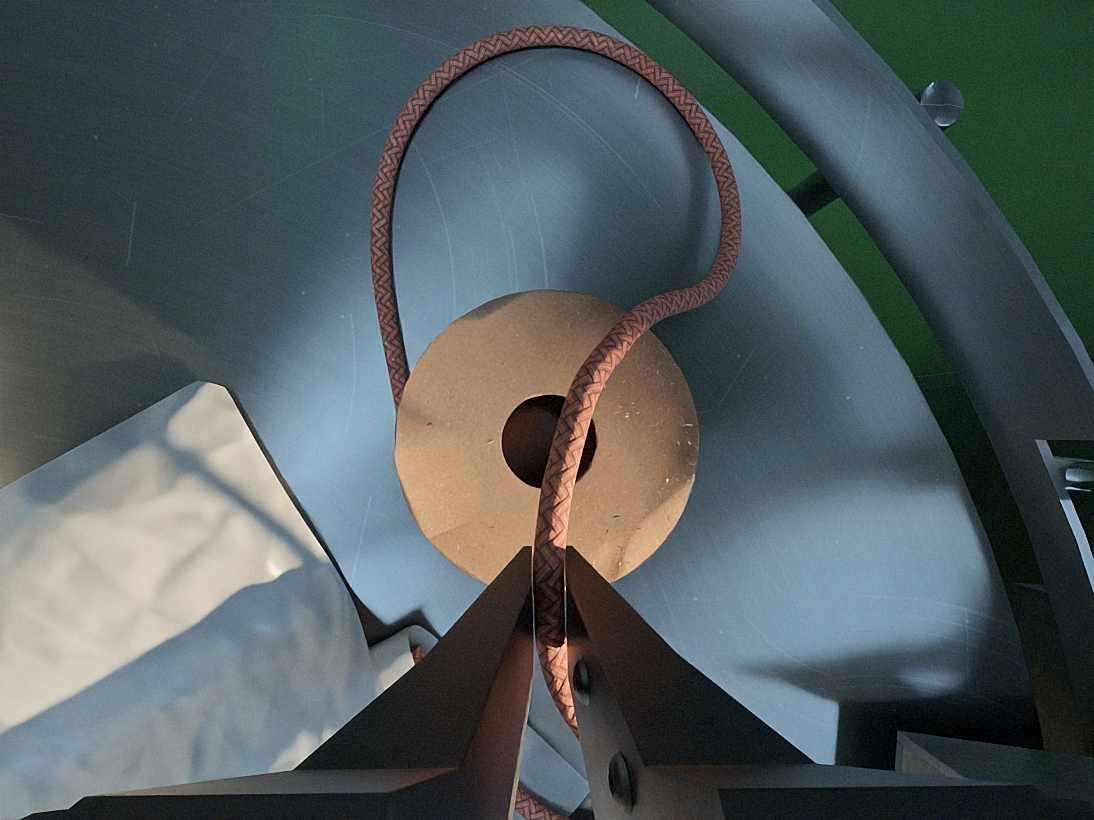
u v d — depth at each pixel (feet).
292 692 0.583
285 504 0.613
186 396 0.611
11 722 0.582
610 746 0.271
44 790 0.593
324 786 0.171
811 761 0.219
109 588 0.575
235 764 0.565
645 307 0.462
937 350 2.753
